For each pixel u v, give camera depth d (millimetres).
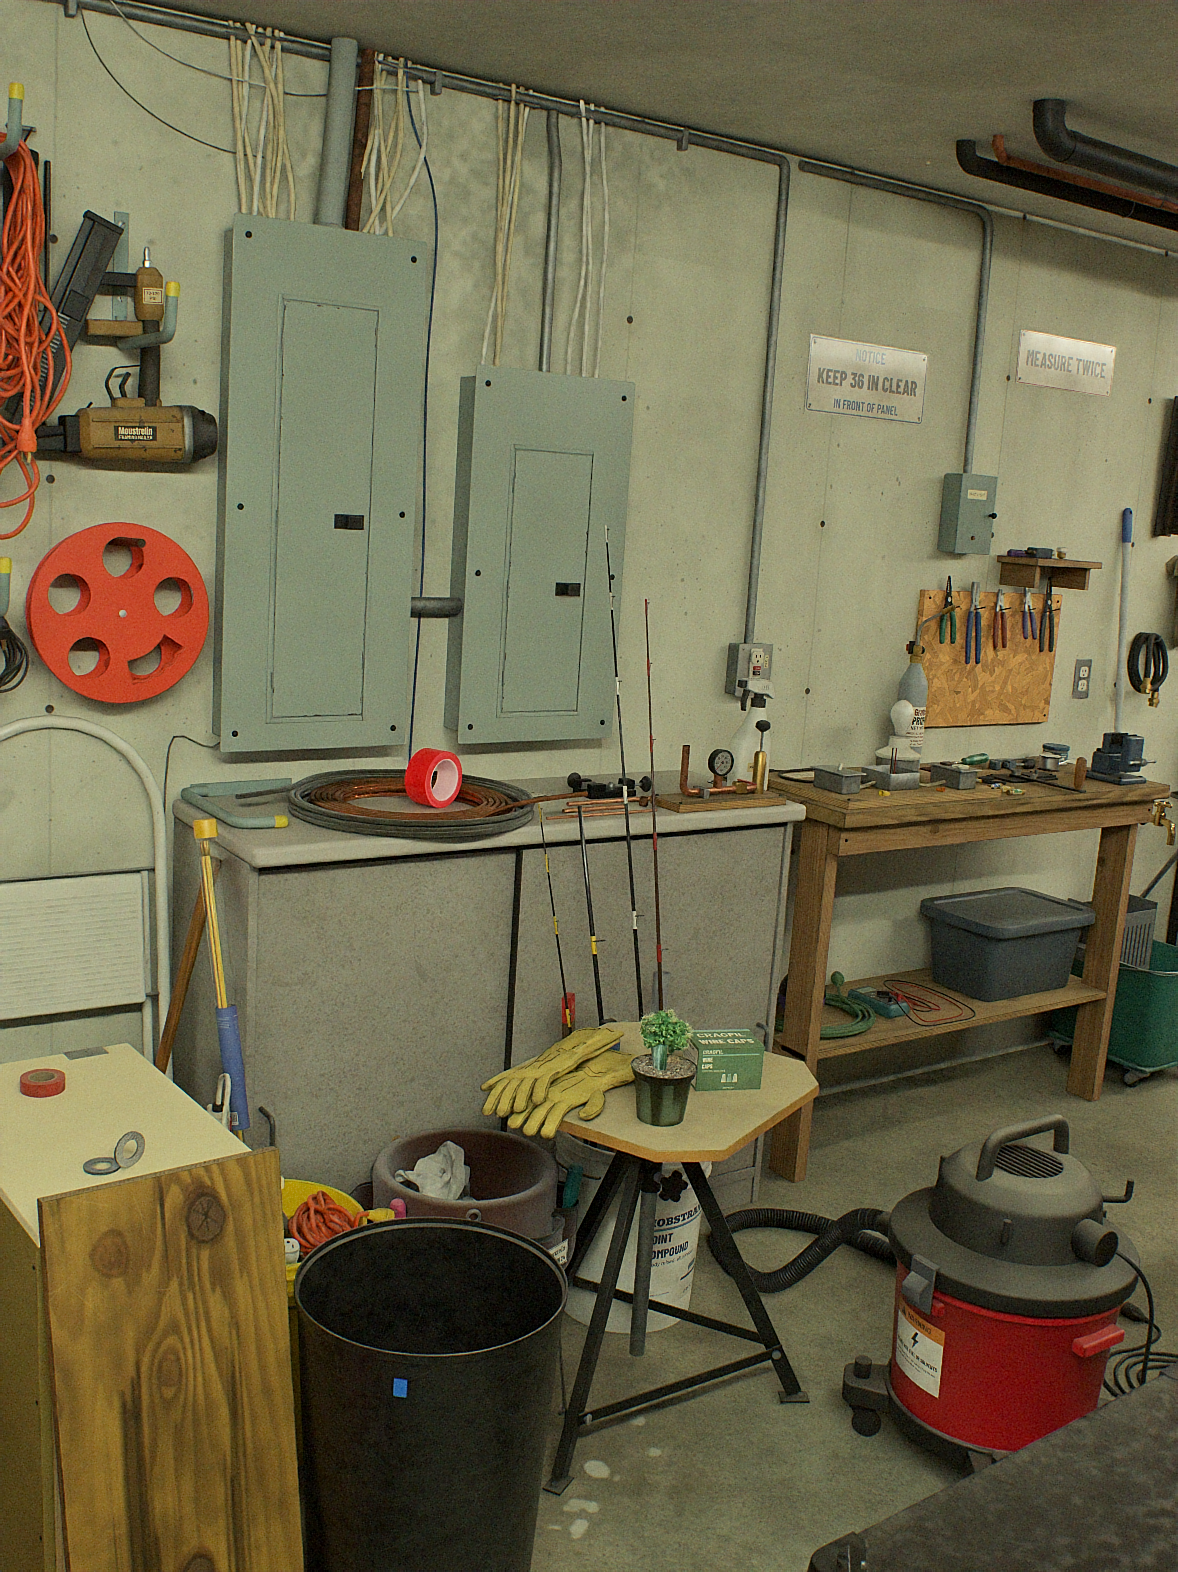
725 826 3059
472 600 3021
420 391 2871
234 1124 2394
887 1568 1692
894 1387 2451
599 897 2961
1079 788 3651
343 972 2697
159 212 2629
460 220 2953
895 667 3859
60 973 2716
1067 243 3924
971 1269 2274
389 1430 1799
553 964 2930
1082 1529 1777
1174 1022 4137
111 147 2562
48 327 2499
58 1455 1709
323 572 2828
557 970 2938
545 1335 1866
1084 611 4240
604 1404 2565
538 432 3032
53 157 2513
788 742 3701
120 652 2640
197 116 2632
